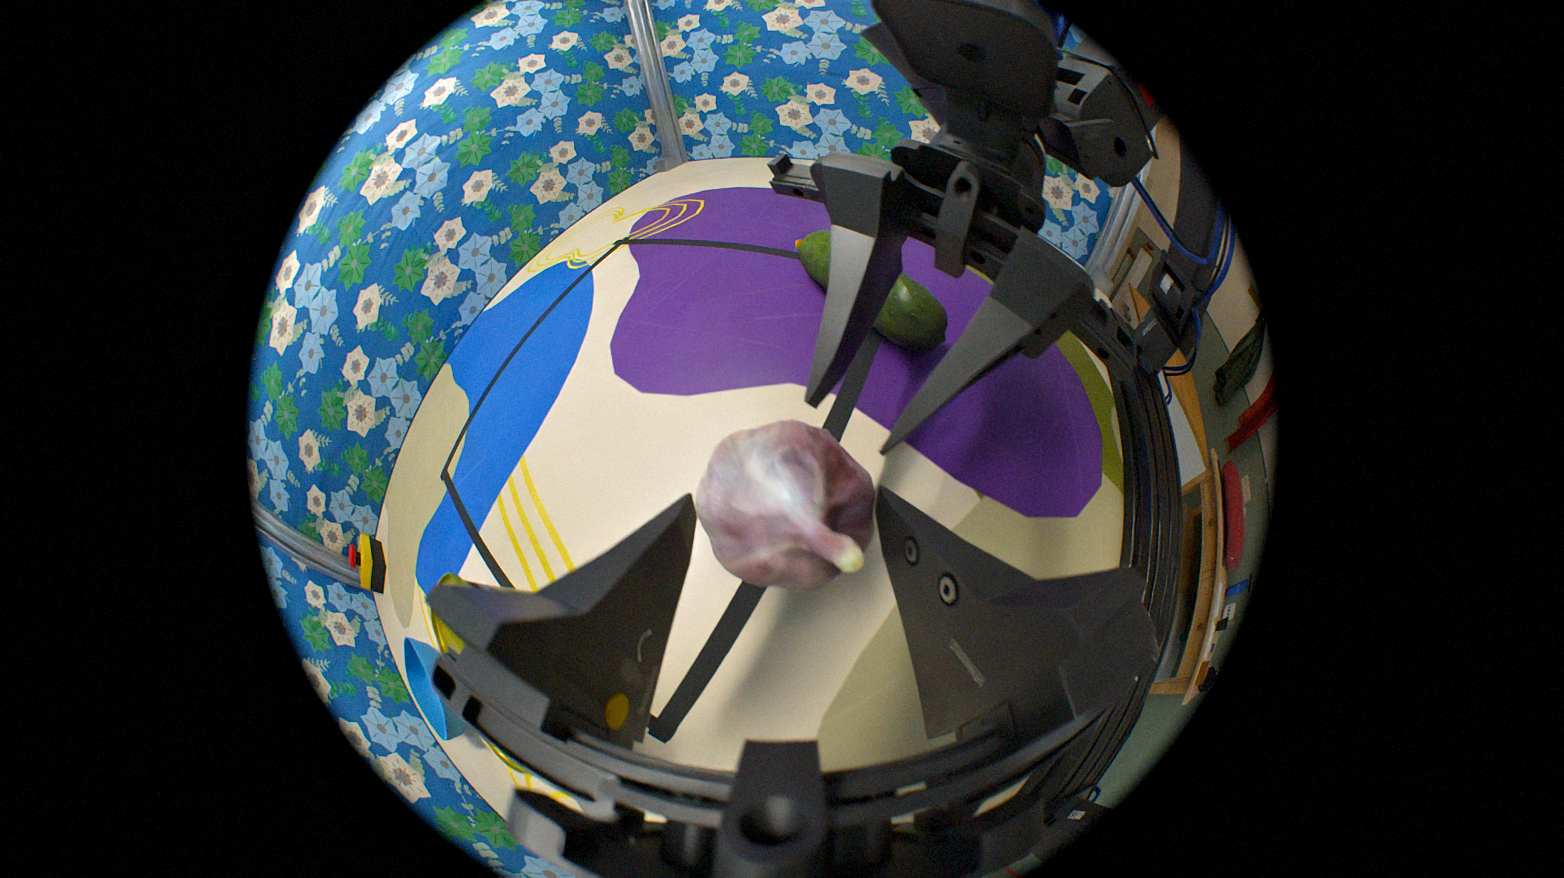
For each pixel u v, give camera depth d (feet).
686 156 1.709
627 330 0.778
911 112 0.828
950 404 0.584
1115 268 2.015
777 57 0.725
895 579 0.251
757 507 0.260
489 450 0.664
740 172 1.394
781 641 0.428
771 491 0.261
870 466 0.548
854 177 0.220
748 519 0.259
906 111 0.838
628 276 0.916
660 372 0.693
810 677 0.392
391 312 0.512
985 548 0.445
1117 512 0.378
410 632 0.350
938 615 0.171
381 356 0.532
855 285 0.269
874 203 0.227
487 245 0.935
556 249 1.243
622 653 0.168
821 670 0.396
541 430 0.666
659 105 1.158
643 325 0.777
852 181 0.224
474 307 1.057
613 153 1.276
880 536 0.294
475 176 0.572
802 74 0.827
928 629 0.182
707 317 0.758
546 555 0.520
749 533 0.259
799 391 0.631
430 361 0.887
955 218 0.213
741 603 0.464
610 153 1.256
